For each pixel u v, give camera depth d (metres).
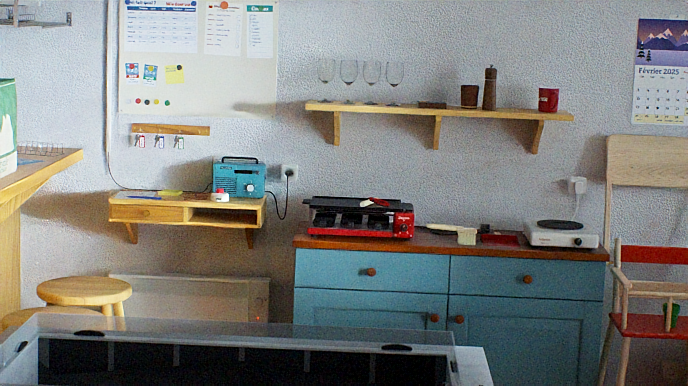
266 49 5.171
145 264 5.335
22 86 5.239
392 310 4.910
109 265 5.341
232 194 5.165
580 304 4.879
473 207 5.249
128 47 5.190
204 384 3.184
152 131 5.236
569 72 5.152
